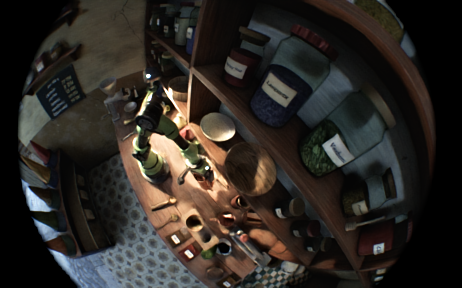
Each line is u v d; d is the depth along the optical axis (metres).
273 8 0.187
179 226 0.543
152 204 0.562
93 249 0.355
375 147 0.148
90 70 0.463
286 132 0.246
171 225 0.532
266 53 0.284
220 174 0.722
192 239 0.520
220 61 0.342
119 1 0.229
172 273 0.755
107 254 0.549
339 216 0.163
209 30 0.229
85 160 0.897
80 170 0.857
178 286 0.654
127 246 0.761
